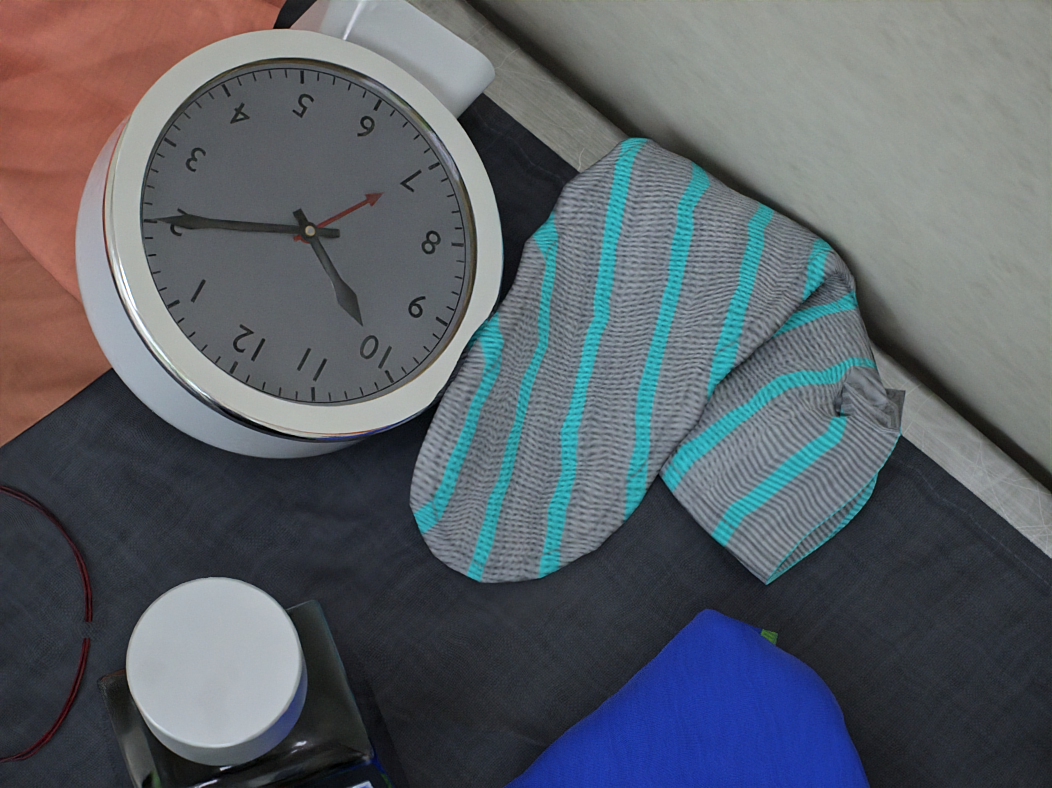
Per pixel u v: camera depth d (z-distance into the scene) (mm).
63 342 826
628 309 805
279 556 805
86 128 842
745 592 804
